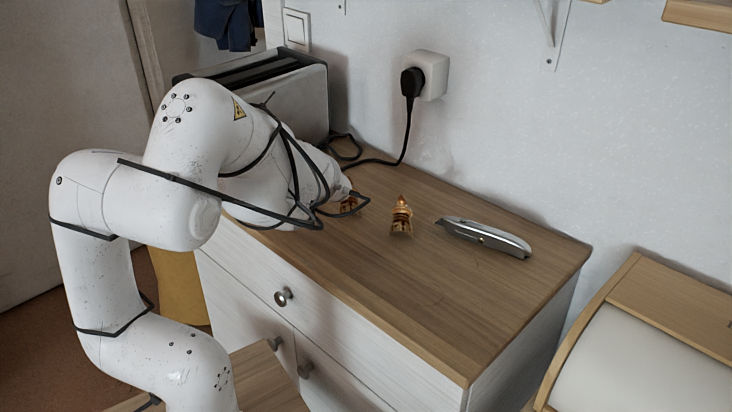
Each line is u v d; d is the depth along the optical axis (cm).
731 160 65.1
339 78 110.5
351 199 88.7
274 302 95.9
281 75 94.4
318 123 103.9
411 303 73.0
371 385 82.5
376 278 77.2
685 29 62.8
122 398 157.2
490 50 82.5
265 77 98.1
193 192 46.0
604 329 66.6
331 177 72.8
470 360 65.0
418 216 90.1
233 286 107.3
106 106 182.2
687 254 73.9
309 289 83.9
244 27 208.1
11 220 174.4
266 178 58.2
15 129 164.4
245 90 88.8
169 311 177.1
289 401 82.1
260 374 86.3
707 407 58.5
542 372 97.6
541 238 85.2
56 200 49.0
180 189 45.3
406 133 94.7
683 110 66.6
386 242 84.2
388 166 104.1
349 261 80.4
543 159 83.9
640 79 68.7
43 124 169.7
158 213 44.9
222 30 206.1
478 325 69.7
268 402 81.9
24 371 165.2
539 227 87.7
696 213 70.7
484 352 66.0
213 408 57.3
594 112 74.9
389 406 81.3
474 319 70.6
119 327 57.5
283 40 116.7
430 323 70.0
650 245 77.2
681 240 73.7
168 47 208.7
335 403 95.3
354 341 80.5
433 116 96.5
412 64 88.7
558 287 76.4
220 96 47.6
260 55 103.9
